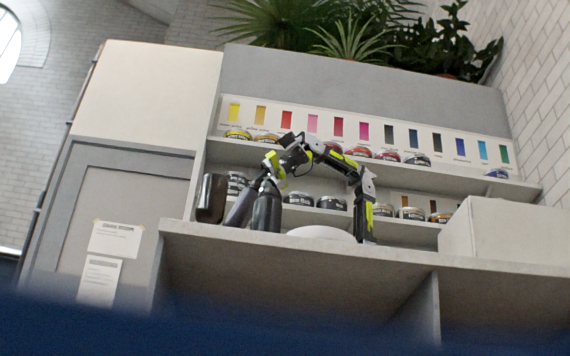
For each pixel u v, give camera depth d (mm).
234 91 2546
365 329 99
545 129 2306
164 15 7725
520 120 2572
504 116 2725
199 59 3874
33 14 7660
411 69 3083
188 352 92
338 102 2598
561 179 2121
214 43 6186
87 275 2867
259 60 2683
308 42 3467
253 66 2654
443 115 2656
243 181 2124
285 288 1635
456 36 3121
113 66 3733
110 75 3682
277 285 1620
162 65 3796
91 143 3347
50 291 94
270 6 3274
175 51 3890
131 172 3291
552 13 2299
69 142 3314
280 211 1638
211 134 2371
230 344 94
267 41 3648
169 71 3772
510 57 2749
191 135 3488
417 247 2201
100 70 3697
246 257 1473
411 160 2289
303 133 1904
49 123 6581
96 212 3105
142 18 7869
